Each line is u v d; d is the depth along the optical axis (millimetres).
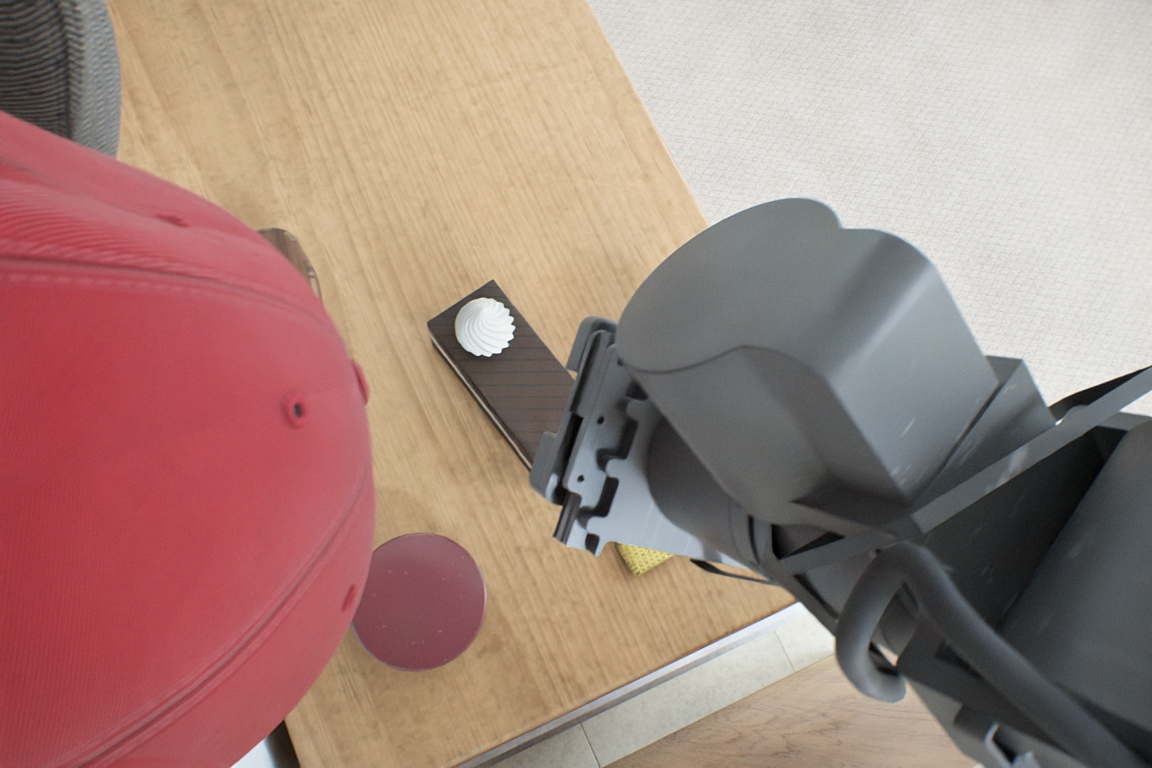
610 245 661
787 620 1354
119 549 144
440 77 697
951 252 1560
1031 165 1622
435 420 614
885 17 1704
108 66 336
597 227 665
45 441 138
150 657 152
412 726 554
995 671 161
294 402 176
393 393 618
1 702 138
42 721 143
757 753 816
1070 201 1604
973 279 1546
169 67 686
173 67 687
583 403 309
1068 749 159
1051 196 1605
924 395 187
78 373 143
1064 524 217
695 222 670
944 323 187
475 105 691
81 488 140
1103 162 1632
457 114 688
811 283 186
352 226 654
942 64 1679
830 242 193
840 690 955
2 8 258
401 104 688
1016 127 1645
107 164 205
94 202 173
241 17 704
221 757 197
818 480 205
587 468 304
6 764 143
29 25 265
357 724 553
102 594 143
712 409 198
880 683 215
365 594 548
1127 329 1533
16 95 290
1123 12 1739
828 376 174
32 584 136
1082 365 1508
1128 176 1626
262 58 693
